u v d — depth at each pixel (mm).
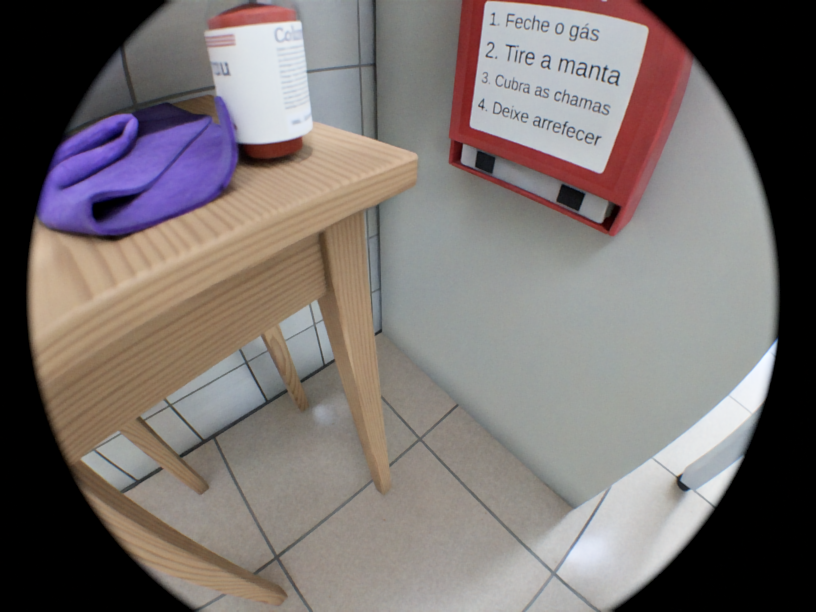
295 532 528
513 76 270
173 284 111
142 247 112
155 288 107
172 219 127
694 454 624
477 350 578
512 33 252
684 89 208
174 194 138
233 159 137
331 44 405
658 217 276
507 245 427
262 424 672
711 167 225
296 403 669
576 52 224
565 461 524
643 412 372
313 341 709
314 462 621
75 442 129
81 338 93
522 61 258
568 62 232
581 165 263
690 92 212
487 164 342
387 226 621
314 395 728
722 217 234
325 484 592
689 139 229
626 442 410
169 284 110
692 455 623
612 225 271
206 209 133
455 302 565
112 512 151
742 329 251
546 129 272
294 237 144
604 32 202
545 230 375
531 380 505
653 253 293
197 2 280
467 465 625
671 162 248
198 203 132
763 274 221
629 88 209
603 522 541
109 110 283
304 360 722
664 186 261
